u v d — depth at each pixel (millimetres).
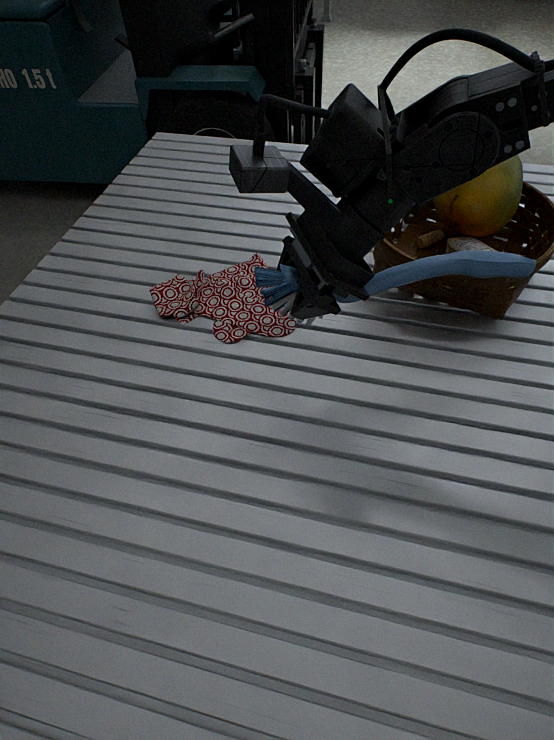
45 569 516
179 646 454
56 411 634
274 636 467
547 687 424
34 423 638
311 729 410
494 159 378
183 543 516
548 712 422
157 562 504
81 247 865
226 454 584
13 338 726
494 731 405
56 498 555
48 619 484
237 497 557
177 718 420
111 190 988
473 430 594
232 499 559
